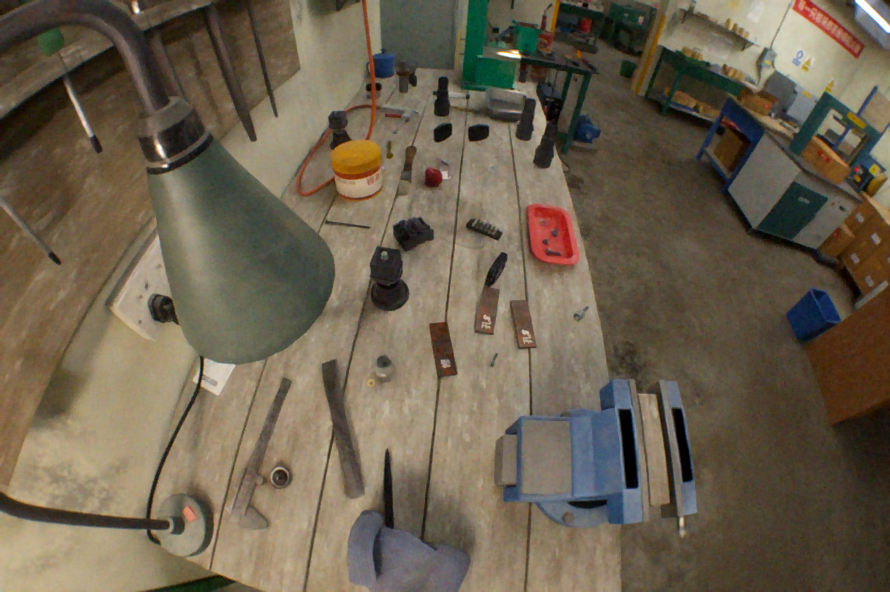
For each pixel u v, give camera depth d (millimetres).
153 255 339
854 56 2003
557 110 2201
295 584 296
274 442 404
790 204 1685
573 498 293
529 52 1880
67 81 141
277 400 437
